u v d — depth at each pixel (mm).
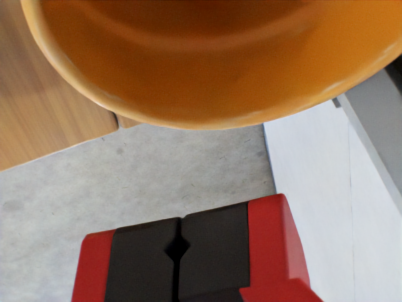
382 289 1110
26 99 398
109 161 1853
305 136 1330
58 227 1994
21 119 408
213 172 2005
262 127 1877
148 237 105
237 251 98
